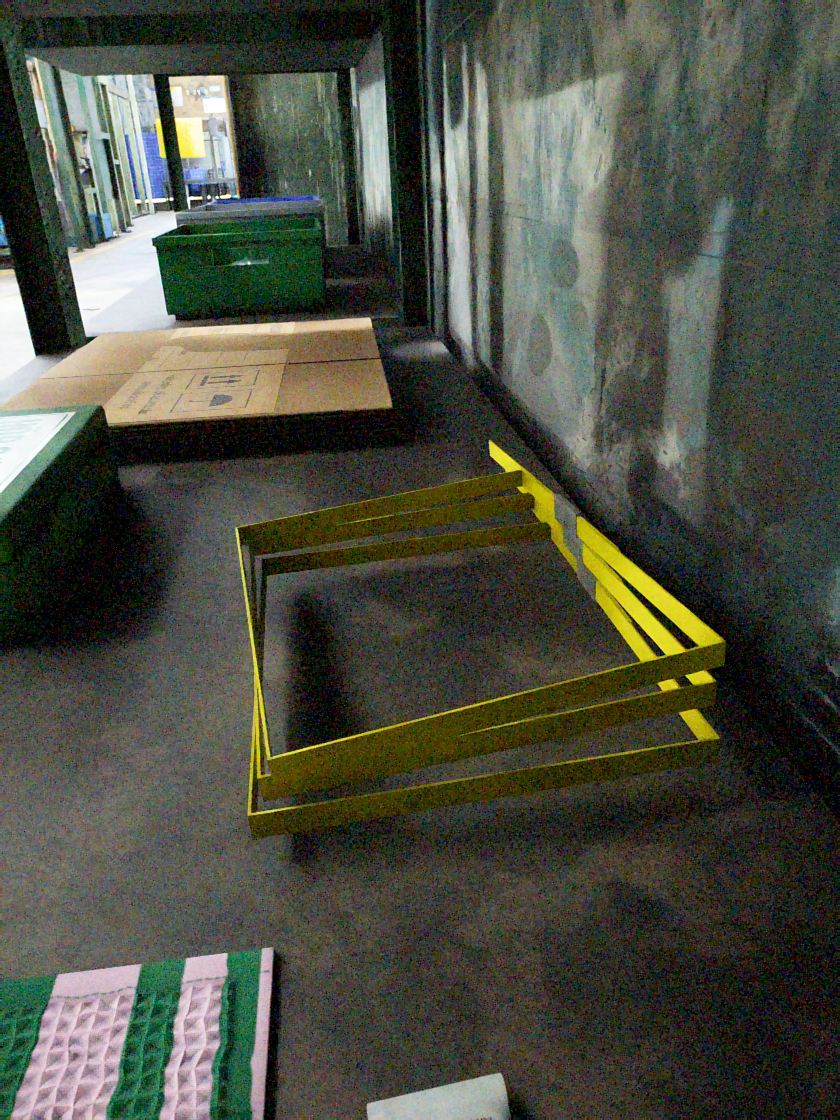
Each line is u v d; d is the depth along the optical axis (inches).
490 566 21.51
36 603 19.27
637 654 16.06
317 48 56.08
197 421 29.85
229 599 20.43
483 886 11.99
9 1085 9.50
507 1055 9.70
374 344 41.15
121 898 12.05
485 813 13.33
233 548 23.21
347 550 20.55
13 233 48.43
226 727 15.69
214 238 58.11
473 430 32.60
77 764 14.87
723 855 12.33
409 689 16.59
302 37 52.46
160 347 42.69
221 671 17.47
